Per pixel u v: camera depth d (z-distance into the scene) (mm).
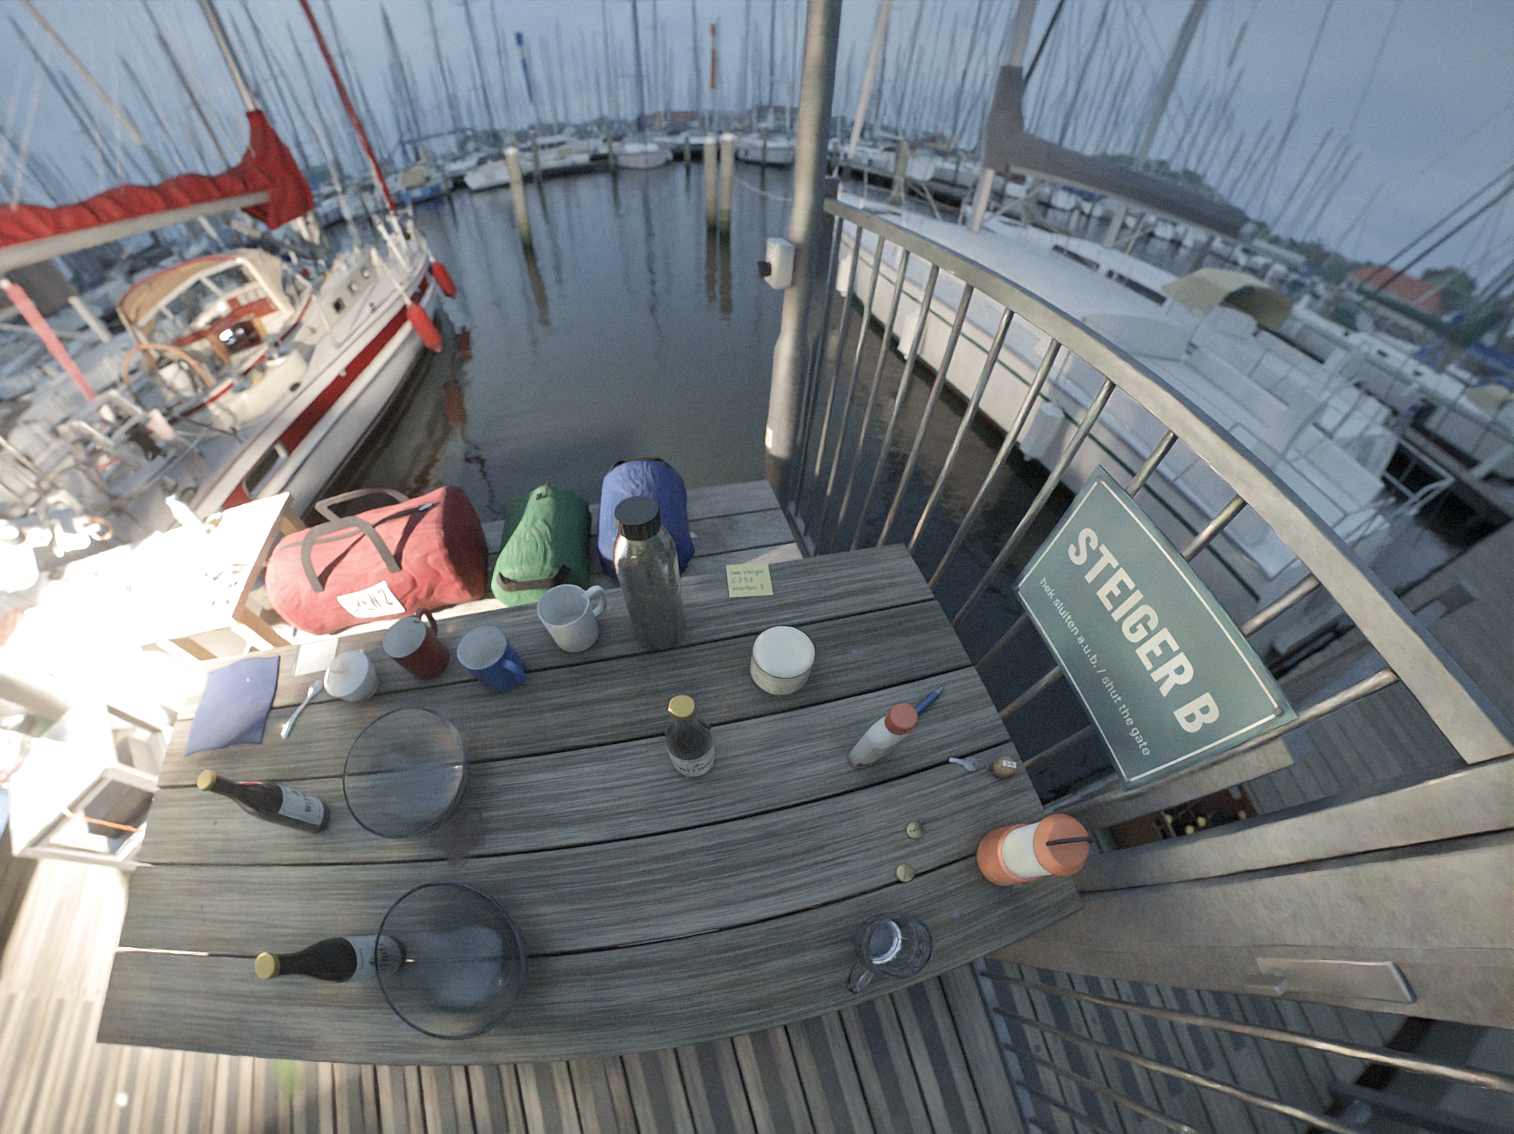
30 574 687
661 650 793
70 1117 490
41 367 3225
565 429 4185
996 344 638
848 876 573
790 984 487
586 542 1202
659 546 602
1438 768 186
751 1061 881
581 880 563
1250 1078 676
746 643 797
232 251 2854
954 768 663
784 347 1221
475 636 708
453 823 596
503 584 1039
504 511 3520
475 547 1148
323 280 4222
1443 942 147
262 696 690
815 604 847
